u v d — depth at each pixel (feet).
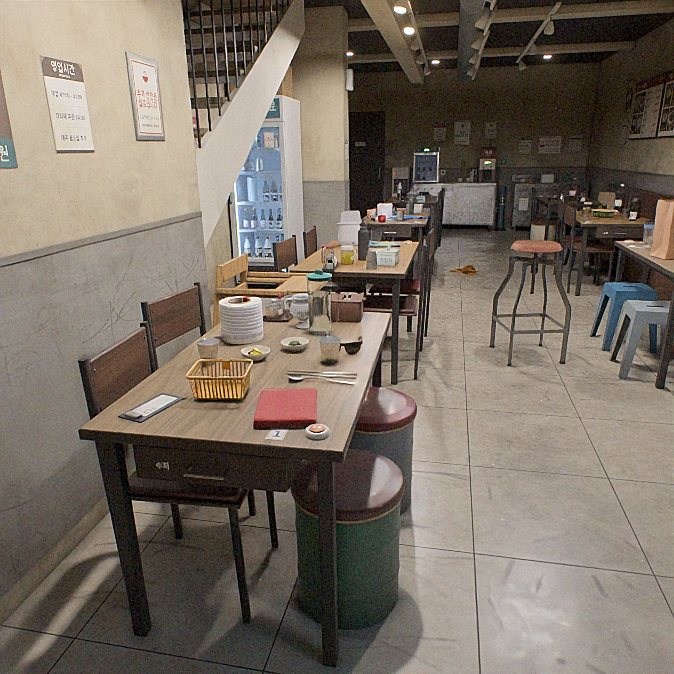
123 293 7.448
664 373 10.814
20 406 5.724
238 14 14.429
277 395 5.047
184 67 8.821
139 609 5.351
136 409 4.958
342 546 5.181
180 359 6.201
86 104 6.514
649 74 22.496
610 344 12.949
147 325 6.022
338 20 18.007
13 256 5.516
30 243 5.762
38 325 5.920
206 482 4.590
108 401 5.302
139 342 5.859
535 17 18.744
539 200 25.857
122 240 7.365
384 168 34.275
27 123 5.640
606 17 20.055
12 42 5.399
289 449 4.311
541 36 23.218
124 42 7.206
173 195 8.676
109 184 7.041
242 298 6.854
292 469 4.604
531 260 11.929
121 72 7.174
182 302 7.542
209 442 4.433
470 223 32.581
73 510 6.644
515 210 31.540
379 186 34.685
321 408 4.953
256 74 12.378
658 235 11.519
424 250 10.677
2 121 5.315
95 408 5.063
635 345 11.220
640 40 23.825
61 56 6.075
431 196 28.249
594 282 19.740
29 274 5.756
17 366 5.657
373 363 6.014
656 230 11.549
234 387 5.404
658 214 11.455
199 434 4.525
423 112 32.830
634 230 16.899
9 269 5.490
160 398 5.175
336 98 18.778
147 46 7.743
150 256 8.077
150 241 8.057
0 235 5.372
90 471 6.932
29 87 5.642
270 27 13.555
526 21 20.478
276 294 8.900
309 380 5.570
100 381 5.156
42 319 5.974
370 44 24.346
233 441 4.406
